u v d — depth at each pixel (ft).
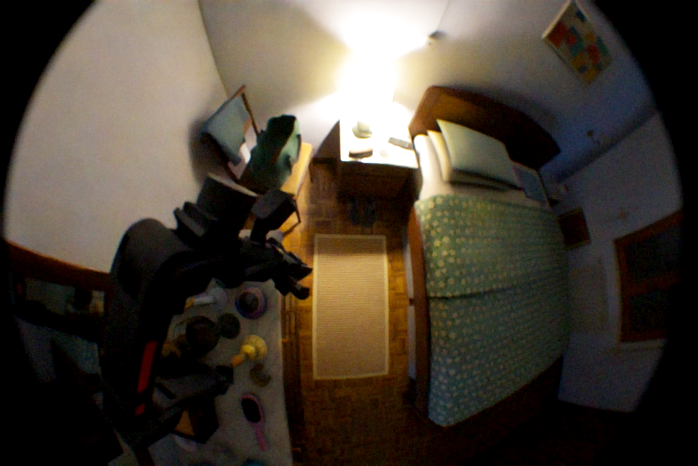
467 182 3.647
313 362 4.015
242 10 1.452
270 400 1.436
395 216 5.374
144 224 0.376
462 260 3.060
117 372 0.241
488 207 3.449
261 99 3.294
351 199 5.315
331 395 3.807
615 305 2.403
